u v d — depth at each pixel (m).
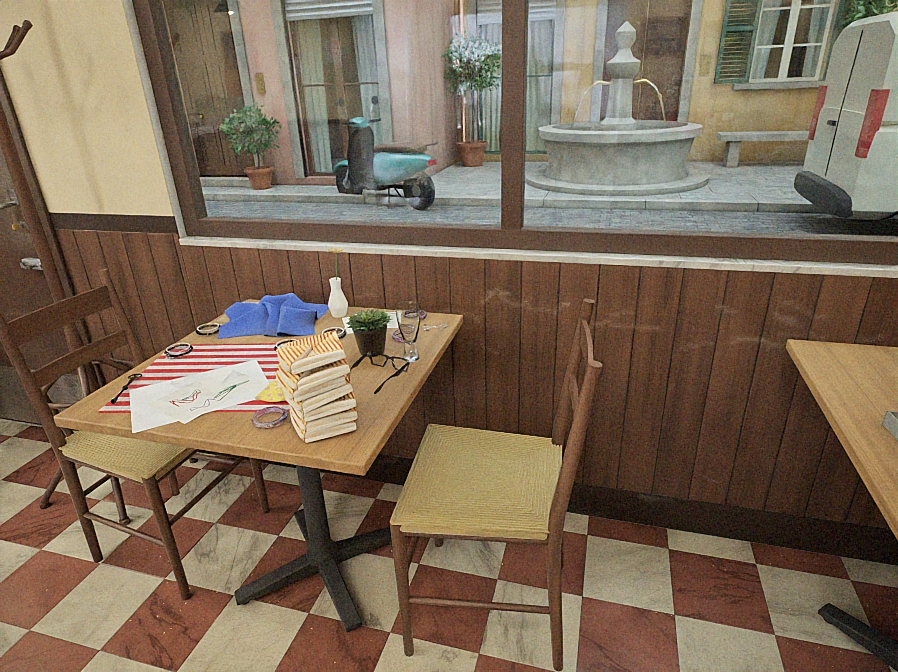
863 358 1.355
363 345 1.446
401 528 1.308
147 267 2.041
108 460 1.574
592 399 1.105
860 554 1.724
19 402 2.575
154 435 1.182
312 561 1.721
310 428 1.109
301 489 1.631
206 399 1.291
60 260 2.124
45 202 2.048
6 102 1.895
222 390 1.326
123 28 1.687
